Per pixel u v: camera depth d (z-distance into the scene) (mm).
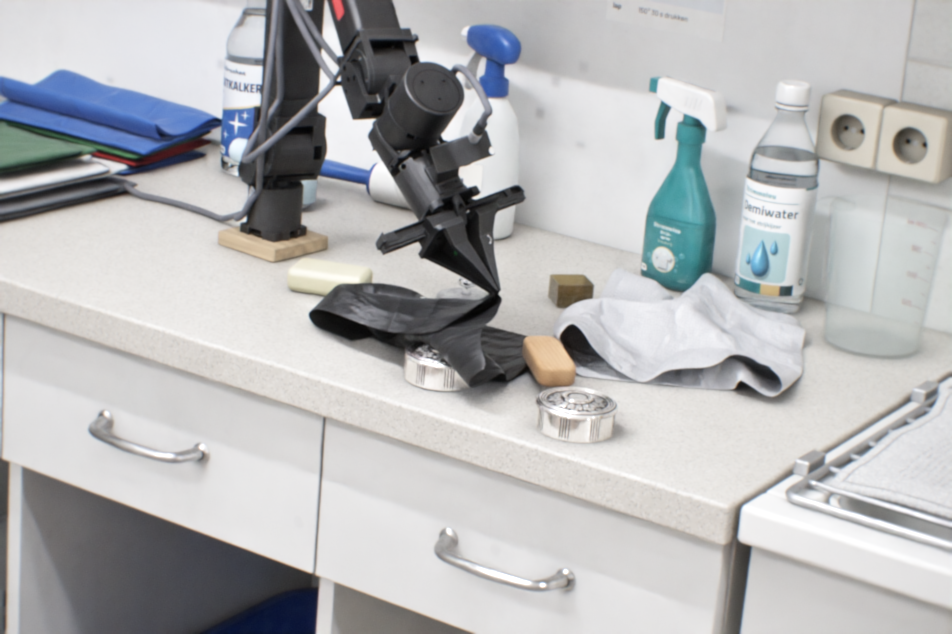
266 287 2365
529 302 2390
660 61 2538
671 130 2549
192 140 2835
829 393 2189
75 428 2346
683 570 1963
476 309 2192
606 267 2537
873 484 1941
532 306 2377
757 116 2485
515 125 2579
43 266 2372
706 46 2501
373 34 2224
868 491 1936
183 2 2908
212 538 2764
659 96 2451
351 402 2098
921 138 2355
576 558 2025
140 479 2309
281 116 2412
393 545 2140
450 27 2686
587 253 2585
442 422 2044
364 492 2146
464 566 2041
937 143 2327
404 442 2076
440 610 2126
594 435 2008
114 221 2553
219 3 2875
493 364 2111
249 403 2203
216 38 2890
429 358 2109
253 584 2863
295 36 2390
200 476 2261
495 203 2177
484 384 2133
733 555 1955
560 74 2615
